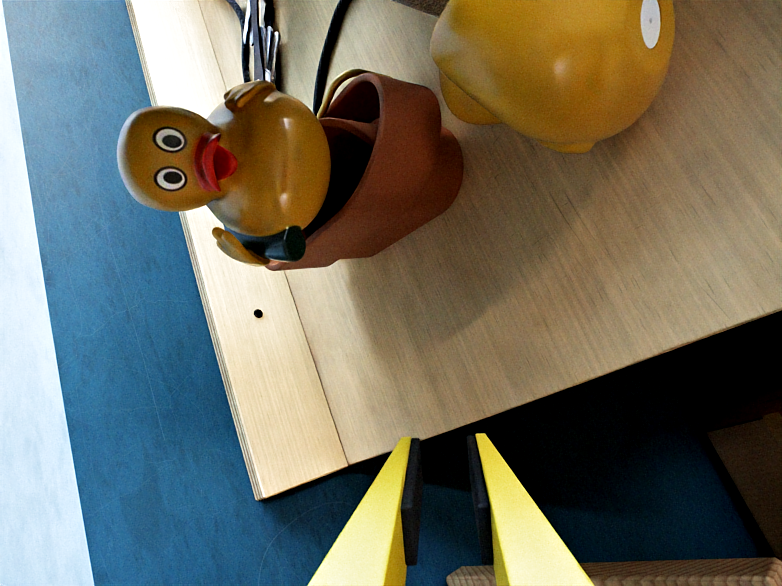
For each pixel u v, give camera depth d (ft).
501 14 0.412
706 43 0.515
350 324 1.105
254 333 1.191
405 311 0.951
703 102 0.523
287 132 0.598
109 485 0.944
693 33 0.524
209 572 0.971
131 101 1.378
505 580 0.194
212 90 1.476
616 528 1.691
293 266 0.866
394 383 1.002
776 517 2.055
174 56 1.453
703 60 0.519
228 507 1.045
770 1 0.470
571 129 0.475
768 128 0.482
